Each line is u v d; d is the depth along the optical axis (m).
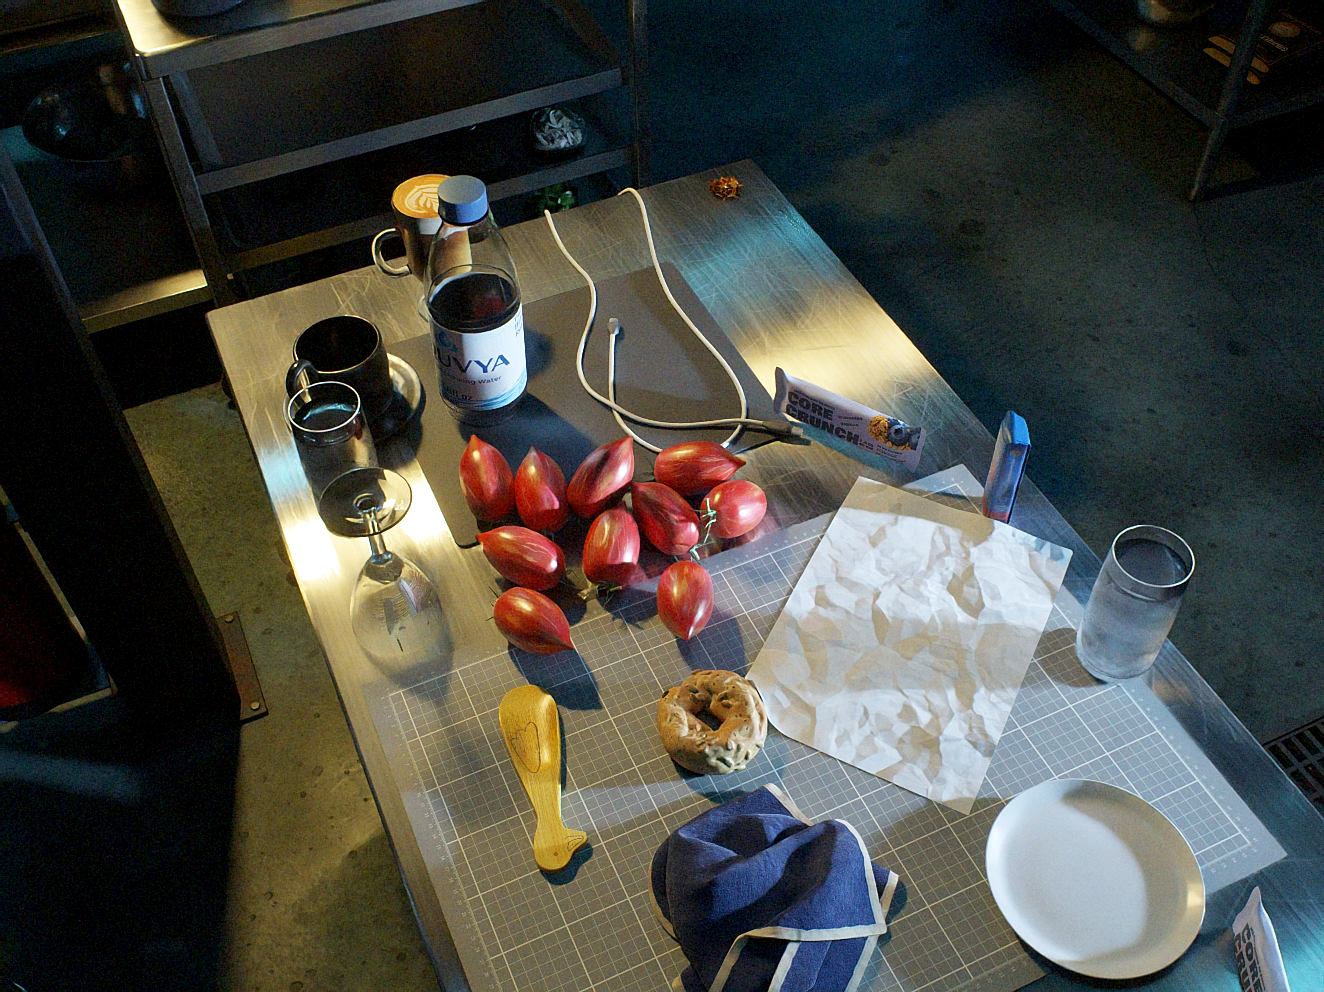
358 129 1.675
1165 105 2.947
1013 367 2.402
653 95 2.998
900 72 3.048
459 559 1.226
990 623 1.168
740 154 2.844
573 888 1.011
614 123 1.860
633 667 1.143
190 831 1.819
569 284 1.481
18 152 2.498
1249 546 2.124
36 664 1.718
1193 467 2.237
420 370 1.389
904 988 0.958
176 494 2.224
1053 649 1.150
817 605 1.183
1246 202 2.713
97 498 1.575
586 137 1.847
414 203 1.344
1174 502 2.186
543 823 1.038
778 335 1.422
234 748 1.903
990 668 1.137
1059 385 2.370
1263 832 1.035
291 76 1.758
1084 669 1.136
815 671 1.137
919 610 1.178
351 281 1.489
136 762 1.890
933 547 1.225
